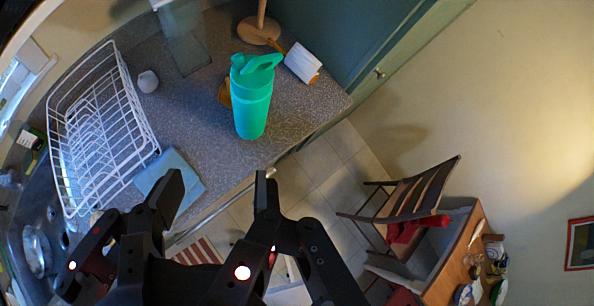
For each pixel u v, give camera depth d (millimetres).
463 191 1059
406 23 339
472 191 993
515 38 385
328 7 440
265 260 71
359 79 565
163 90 459
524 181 630
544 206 530
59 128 320
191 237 1163
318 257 74
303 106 557
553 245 472
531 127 504
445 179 684
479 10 449
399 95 1112
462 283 784
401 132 1276
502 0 331
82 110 364
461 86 749
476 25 506
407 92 1051
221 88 503
